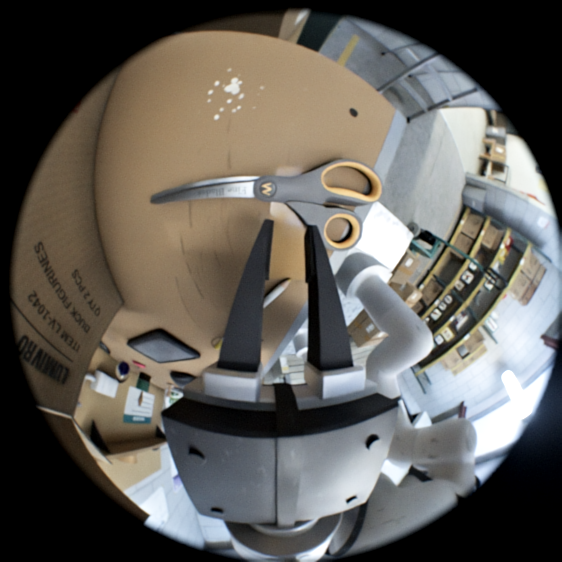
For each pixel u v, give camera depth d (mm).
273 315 188
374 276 268
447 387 1109
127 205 57
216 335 196
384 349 203
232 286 142
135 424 185
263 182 74
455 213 1054
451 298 1375
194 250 106
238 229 105
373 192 93
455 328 1379
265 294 159
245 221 102
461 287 1214
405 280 1078
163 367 275
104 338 147
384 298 223
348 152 74
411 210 1003
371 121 51
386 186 828
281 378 1619
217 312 163
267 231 64
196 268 118
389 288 236
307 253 69
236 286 143
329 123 56
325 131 62
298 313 197
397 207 972
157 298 126
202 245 105
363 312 1230
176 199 67
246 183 74
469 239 1004
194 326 173
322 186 81
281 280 150
